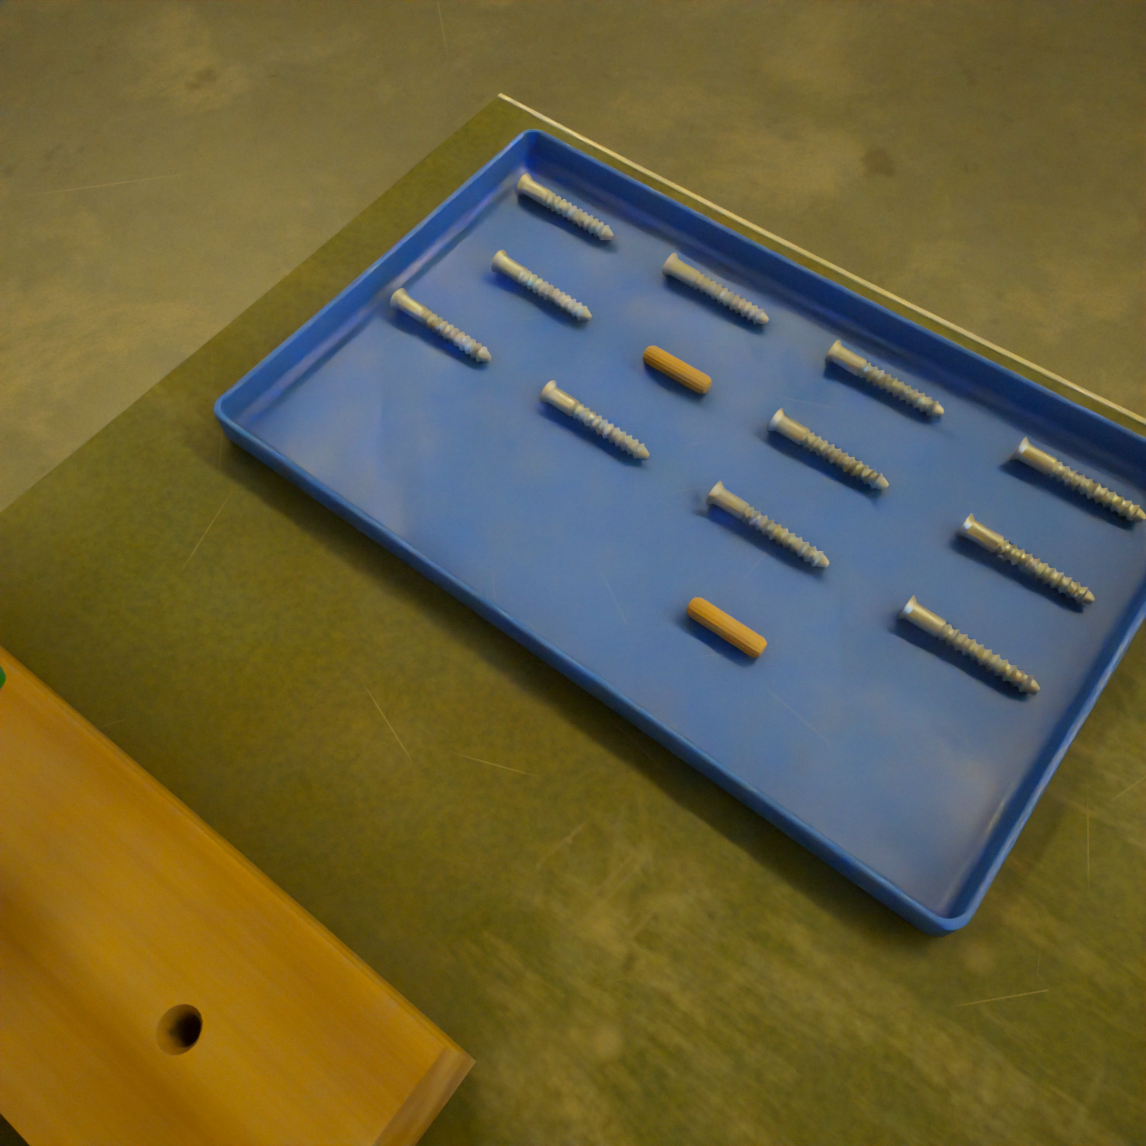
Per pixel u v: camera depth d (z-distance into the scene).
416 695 0.359
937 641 0.362
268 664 0.365
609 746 0.349
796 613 0.368
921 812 0.334
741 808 0.338
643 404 0.413
